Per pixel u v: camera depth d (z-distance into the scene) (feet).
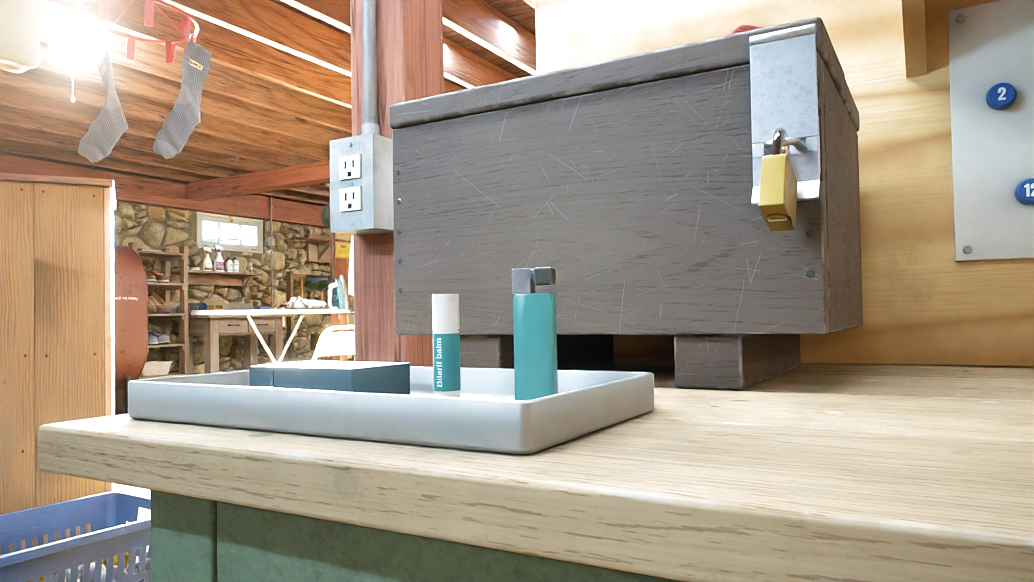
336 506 0.954
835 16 2.455
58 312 7.722
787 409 1.351
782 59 1.584
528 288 1.318
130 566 6.421
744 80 1.651
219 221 23.328
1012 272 2.199
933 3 2.310
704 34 2.678
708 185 1.690
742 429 1.132
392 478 0.907
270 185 20.065
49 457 1.303
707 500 0.715
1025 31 2.182
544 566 0.950
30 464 7.571
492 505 0.833
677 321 1.724
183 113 7.099
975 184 2.243
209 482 1.082
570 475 0.831
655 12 2.774
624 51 2.836
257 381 1.546
